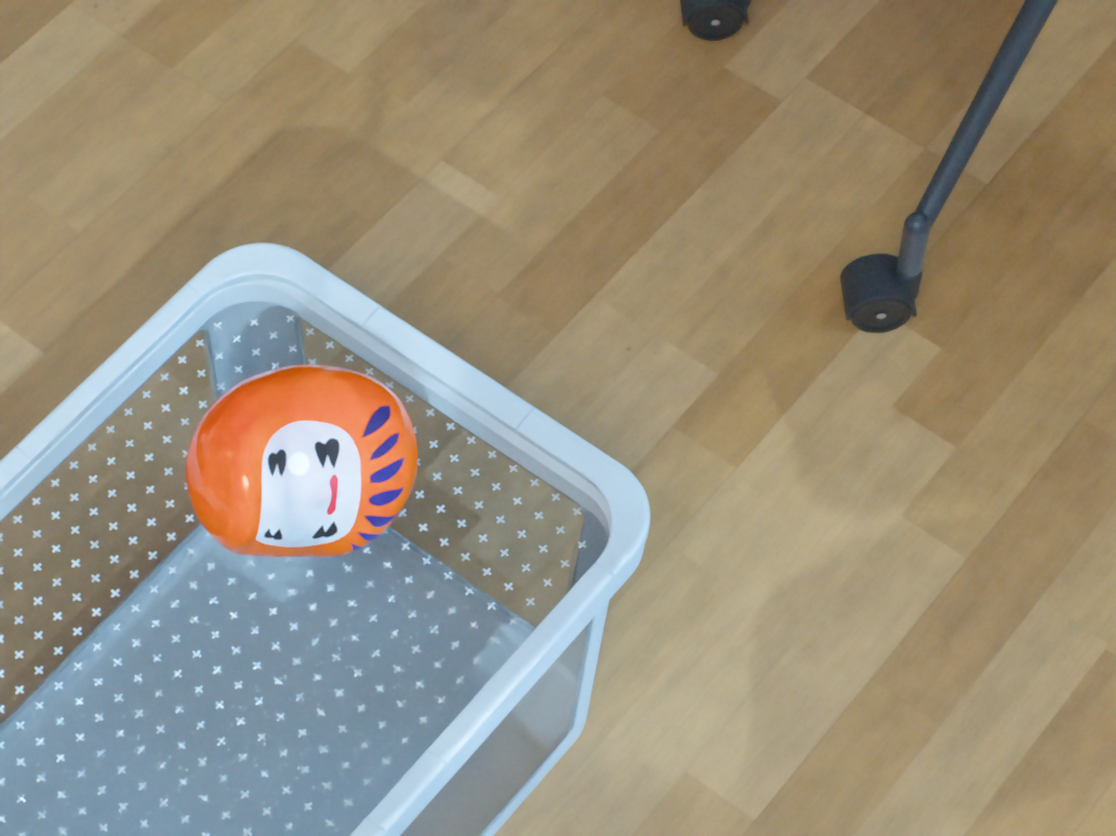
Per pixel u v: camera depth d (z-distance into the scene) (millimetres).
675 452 2108
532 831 1927
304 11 2368
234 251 1882
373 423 1709
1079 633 2018
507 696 1691
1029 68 2332
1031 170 2268
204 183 2259
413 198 2250
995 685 1993
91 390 1817
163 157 2275
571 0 2375
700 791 1945
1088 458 2105
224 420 1686
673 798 1942
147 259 2214
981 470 2099
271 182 2259
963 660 2005
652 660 2005
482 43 2346
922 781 1949
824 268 2209
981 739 1968
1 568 1778
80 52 2342
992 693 1989
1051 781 1949
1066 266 2211
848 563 2052
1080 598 2035
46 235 2228
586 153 2277
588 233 2229
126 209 2244
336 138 2286
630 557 1747
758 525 2071
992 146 2282
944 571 2048
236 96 2313
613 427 2121
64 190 2255
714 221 2236
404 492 1740
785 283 2200
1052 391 2141
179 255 2216
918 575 2046
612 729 1973
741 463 2103
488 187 2256
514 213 2241
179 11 2368
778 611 2029
